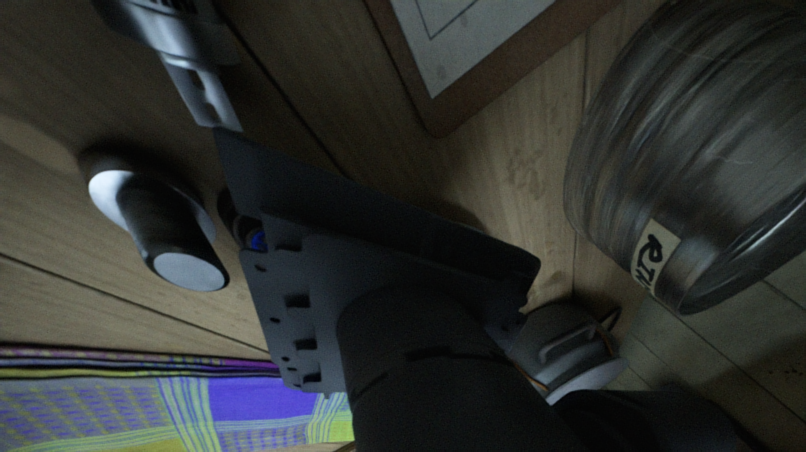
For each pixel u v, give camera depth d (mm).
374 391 61
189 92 85
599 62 133
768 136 113
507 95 129
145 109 92
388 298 84
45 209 101
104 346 151
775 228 195
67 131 89
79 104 86
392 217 90
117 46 80
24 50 76
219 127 65
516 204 182
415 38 100
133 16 68
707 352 433
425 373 59
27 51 76
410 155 134
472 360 65
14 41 74
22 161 90
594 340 293
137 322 148
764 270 207
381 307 81
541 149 158
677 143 130
